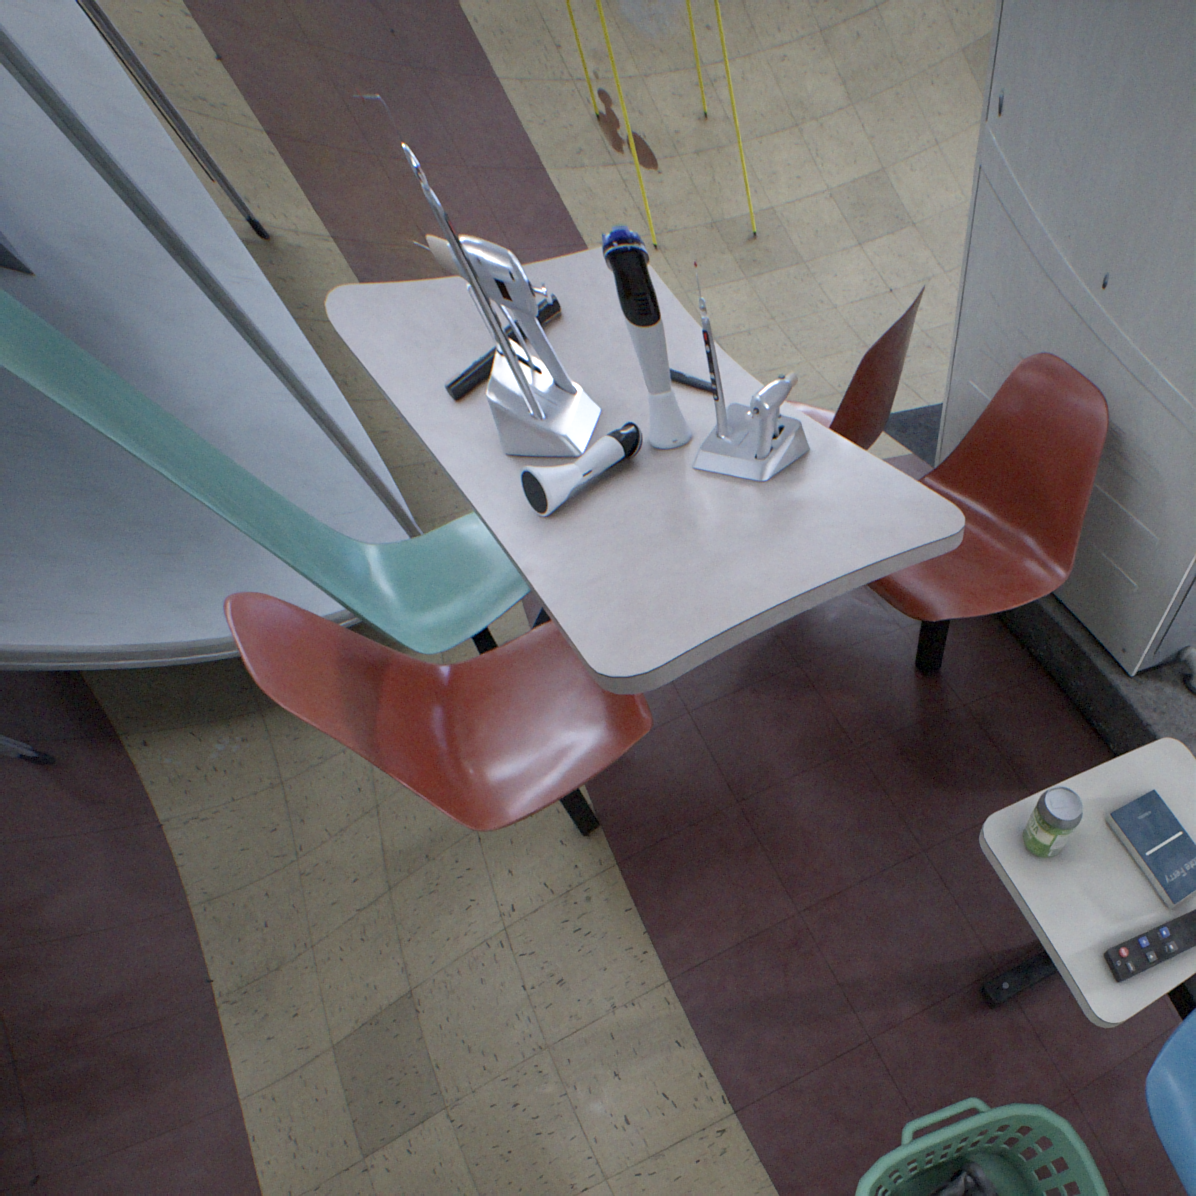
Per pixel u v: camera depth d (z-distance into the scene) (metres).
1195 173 0.812
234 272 1.699
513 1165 1.299
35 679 1.564
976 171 1.060
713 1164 1.330
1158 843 1.033
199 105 2.175
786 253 2.386
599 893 1.468
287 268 2.069
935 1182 1.339
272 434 1.573
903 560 0.865
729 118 2.532
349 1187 1.244
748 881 1.491
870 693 1.641
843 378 2.172
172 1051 1.303
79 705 1.552
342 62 2.317
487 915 1.442
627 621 0.792
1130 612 1.327
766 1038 1.403
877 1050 1.408
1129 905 1.025
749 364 2.175
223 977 1.358
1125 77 0.861
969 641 1.710
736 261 2.349
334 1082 1.307
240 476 1.000
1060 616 1.526
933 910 1.493
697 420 0.957
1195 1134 0.929
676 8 2.615
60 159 1.704
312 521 1.086
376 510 1.535
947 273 2.422
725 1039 1.398
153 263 1.667
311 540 1.064
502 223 2.259
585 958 1.427
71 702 1.553
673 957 1.438
